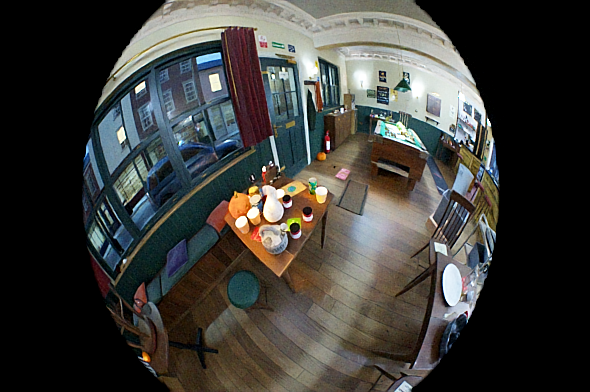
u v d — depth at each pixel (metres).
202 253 0.996
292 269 1.292
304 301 1.016
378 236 1.334
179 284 0.770
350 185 2.142
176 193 1.057
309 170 2.742
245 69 1.022
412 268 0.870
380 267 1.055
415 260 0.913
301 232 0.776
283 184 1.188
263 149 1.813
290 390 0.330
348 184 2.167
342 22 1.043
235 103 1.177
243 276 0.867
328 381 0.362
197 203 1.226
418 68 1.368
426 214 1.260
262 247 0.737
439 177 1.714
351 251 1.302
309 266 1.285
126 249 0.458
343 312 0.853
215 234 1.166
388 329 0.555
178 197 1.081
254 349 0.674
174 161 0.952
